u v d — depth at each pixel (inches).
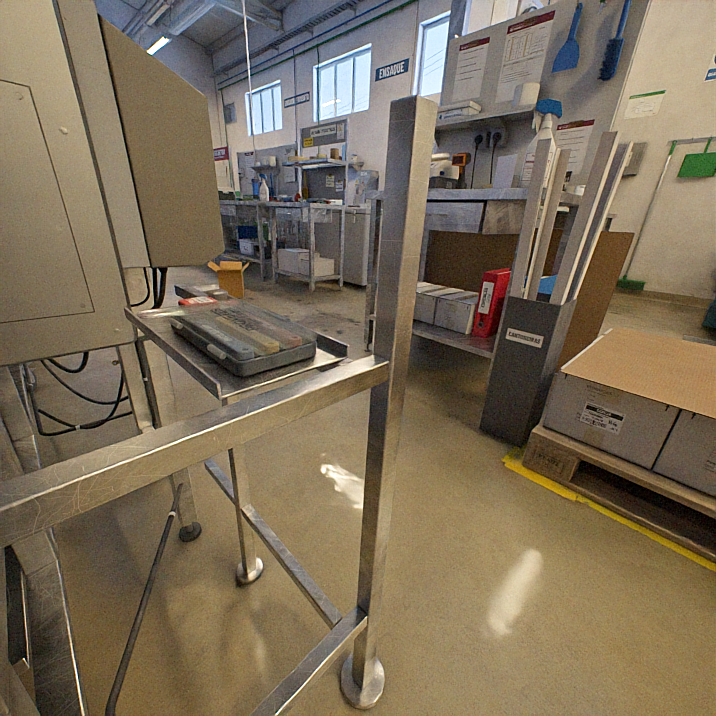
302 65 276.64
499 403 51.32
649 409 37.36
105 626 27.38
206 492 40.21
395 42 216.22
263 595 29.87
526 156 49.53
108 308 23.26
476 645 27.20
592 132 60.50
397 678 25.07
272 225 145.09
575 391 42.12
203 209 25.58
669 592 32.03
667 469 37.58
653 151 146.75
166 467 8.71
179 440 8.75
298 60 278.42
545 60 62.81
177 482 31.47
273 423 10.73
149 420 39.16
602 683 25.52
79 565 31.77
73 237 20.93
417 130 10.96
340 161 126.84
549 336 44.00
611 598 31.18
